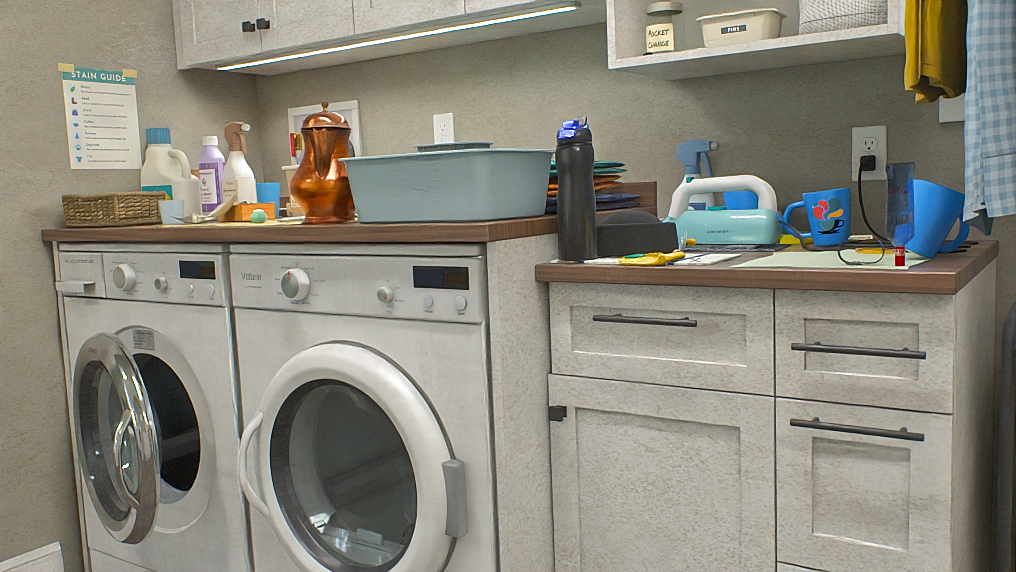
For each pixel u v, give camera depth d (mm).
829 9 1627
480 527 1599
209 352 1999
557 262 1619
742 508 1458
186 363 2068
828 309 1341
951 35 1398
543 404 1650
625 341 1556
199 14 2531
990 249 1592
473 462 1590
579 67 2208
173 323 2065
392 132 2586
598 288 1566
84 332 2294
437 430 1609
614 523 1613
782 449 1407
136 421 1911
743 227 1721
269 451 1847
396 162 1630
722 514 1488
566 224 1587
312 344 1799
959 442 1323
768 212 1706
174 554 2174
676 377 1499
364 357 1672
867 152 1838
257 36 2391
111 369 1975
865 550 1351
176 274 2027
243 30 2378
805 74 1897
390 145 2596
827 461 1376
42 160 2317
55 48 2338
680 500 1530
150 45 2571
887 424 1311
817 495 1391
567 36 2217
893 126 1809
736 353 1441
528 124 2313
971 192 1255
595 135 2204
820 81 1881
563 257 1601
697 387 1479
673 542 1548
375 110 2614
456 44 2393
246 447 1830
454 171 1562
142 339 2160
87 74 2412
